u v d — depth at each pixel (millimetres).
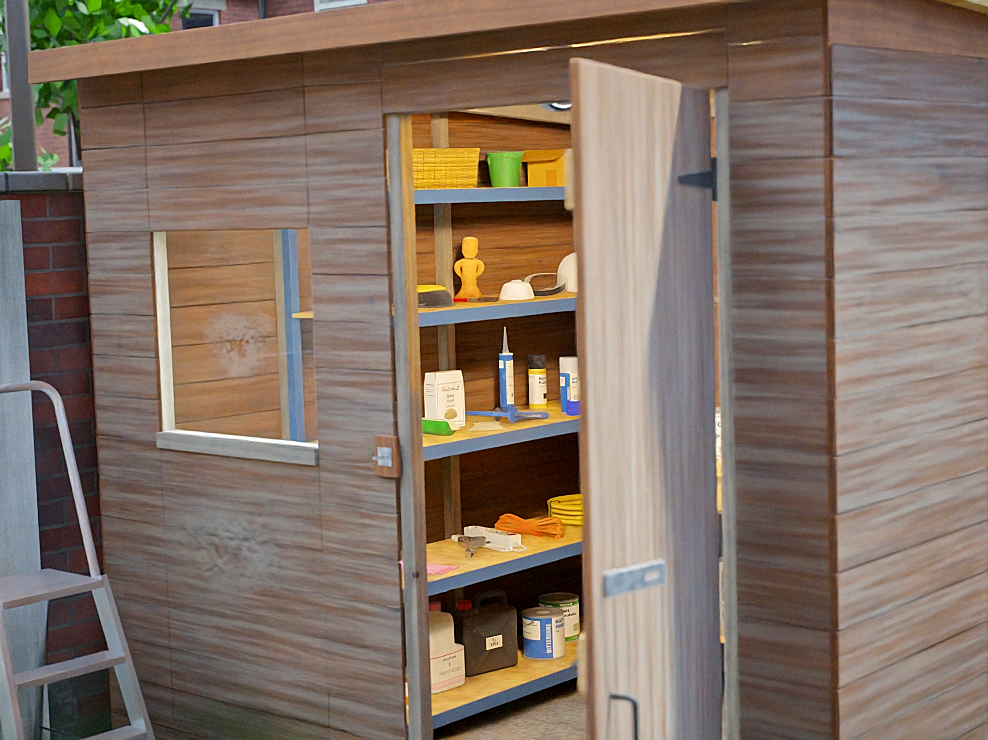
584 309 2656
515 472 6455
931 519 3746
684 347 3287
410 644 4278
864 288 3487
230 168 4539
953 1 3686
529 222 6459
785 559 3518
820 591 3470
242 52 4286
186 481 4782
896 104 3556
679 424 3249
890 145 3544
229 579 4699
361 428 4302
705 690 3470
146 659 4979
